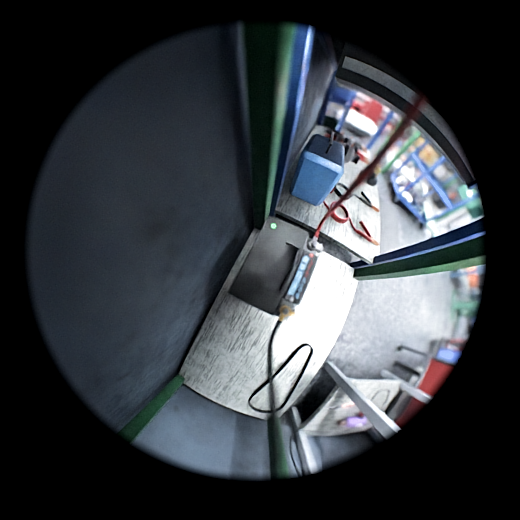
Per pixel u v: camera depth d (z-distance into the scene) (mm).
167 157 85
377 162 80
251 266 293
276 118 110
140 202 84
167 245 146
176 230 151
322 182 378
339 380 323
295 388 304
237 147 172
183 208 145
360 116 864
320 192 425
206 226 220
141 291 122
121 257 83
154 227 113
